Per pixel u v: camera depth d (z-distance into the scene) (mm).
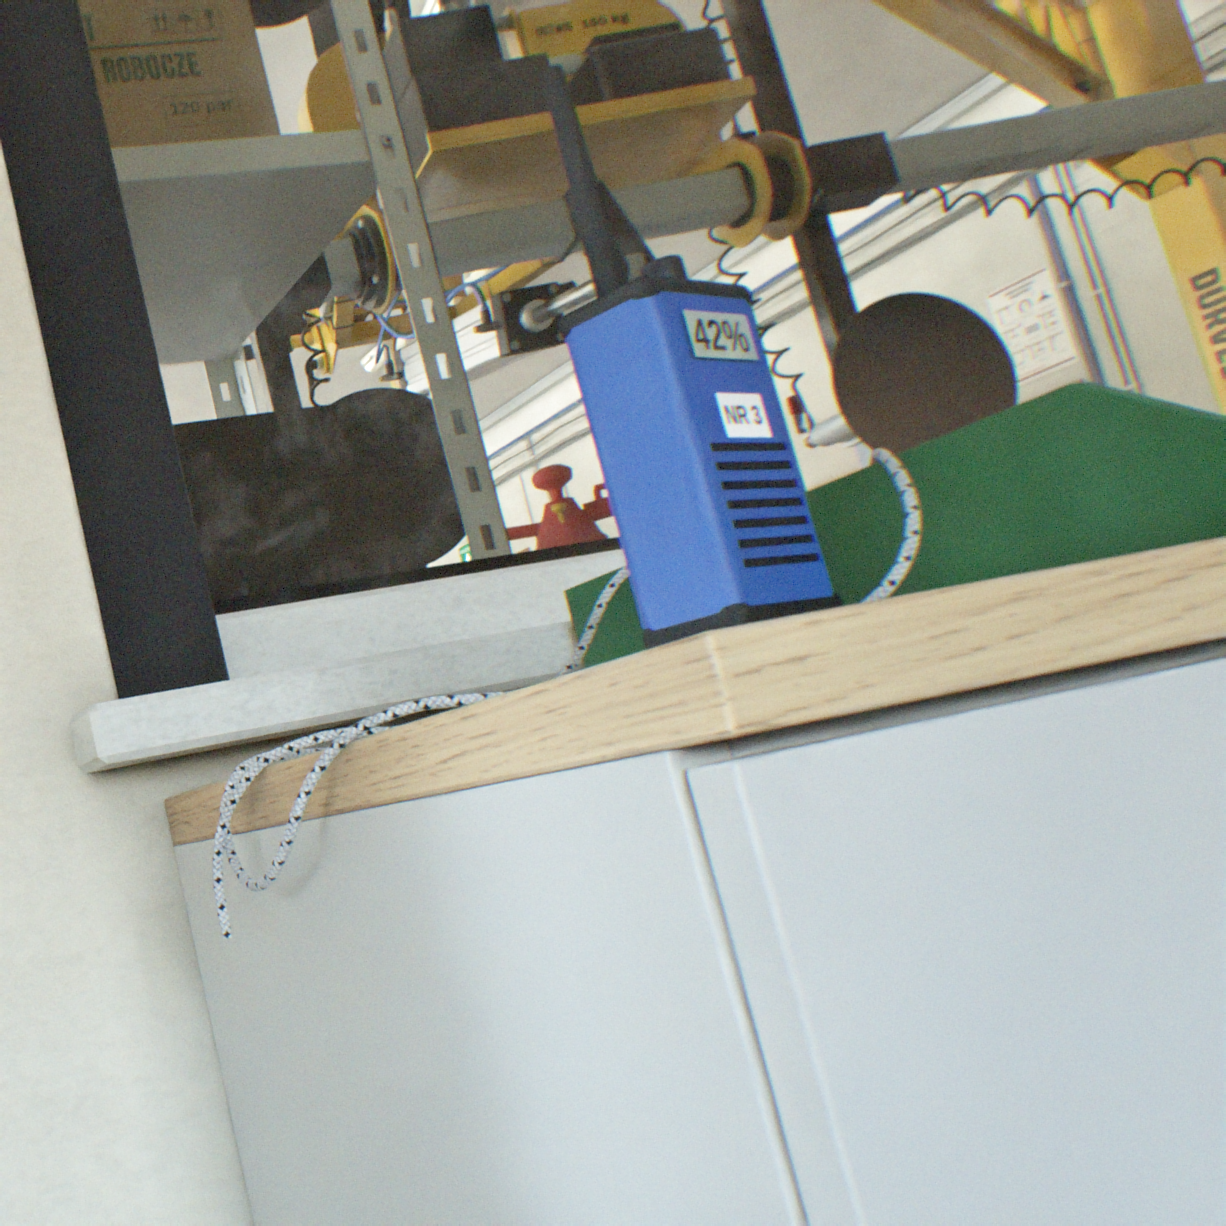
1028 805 342
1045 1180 323
